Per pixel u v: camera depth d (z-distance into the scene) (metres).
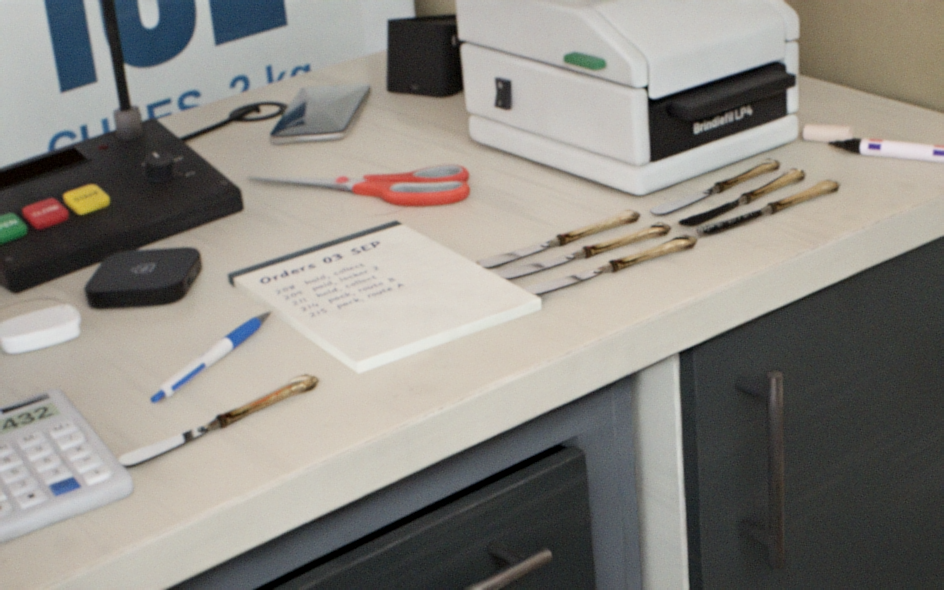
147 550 1.000
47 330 1.221
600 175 1.420
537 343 1.190
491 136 1.509
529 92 1.444
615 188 1.432
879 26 1.608
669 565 1.423
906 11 1.576
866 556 1.549
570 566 1.339
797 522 1.460
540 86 1.430
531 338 1.197
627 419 1.344
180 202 1.401
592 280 1.275
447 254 1.309
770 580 1.464
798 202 1.380
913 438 1.531
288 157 1.545
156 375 1.180
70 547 0.994
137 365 1.195
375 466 1.097
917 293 1.455
